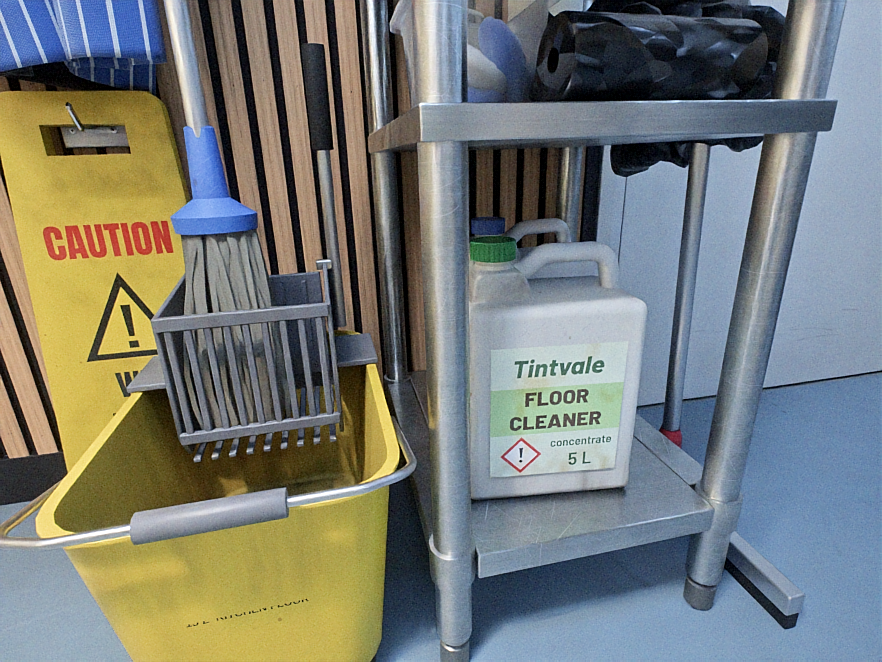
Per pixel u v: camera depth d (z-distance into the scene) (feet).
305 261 2.541
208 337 1.717
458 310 1.233
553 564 2.111
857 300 3.473
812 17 1.207
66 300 2.205
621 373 1.601
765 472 2.665
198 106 1.679
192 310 1.822
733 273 3.164
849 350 3.615
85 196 2.106
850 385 3.600
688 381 3.375
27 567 2.187
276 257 2.539
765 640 1.755
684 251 2.015
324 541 1.298
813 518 2.324
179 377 1.738
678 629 1.806
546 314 1.521
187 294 1.768
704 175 1.896
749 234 1.438
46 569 2.173
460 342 1.265
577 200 2.598
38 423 2.510
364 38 2.160
